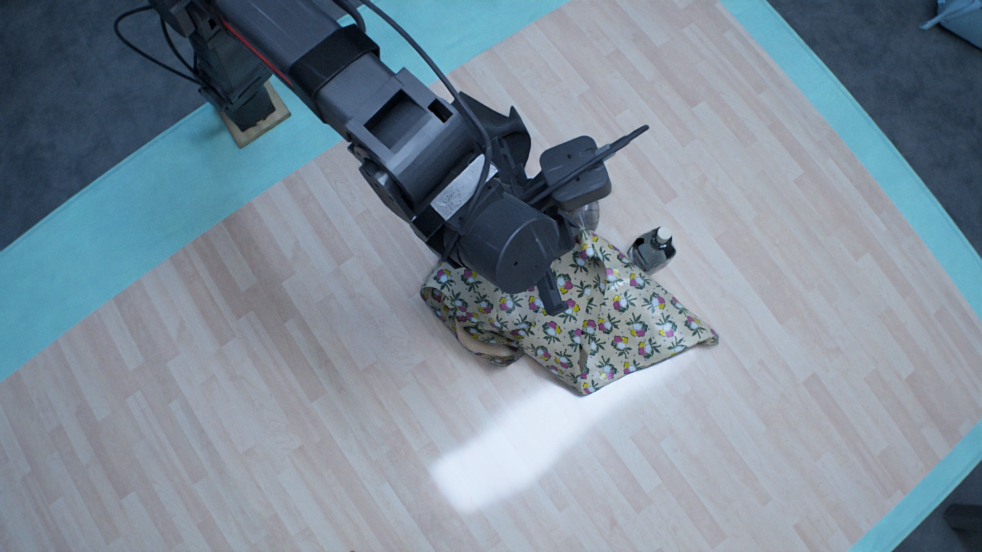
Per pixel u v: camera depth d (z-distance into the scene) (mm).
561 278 750
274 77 952
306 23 489
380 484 824
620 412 844
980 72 1808
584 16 973
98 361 857
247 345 863
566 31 967
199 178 917
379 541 808
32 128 1763
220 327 869
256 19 484
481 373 856
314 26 489
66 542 802
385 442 836
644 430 839
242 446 834
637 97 943
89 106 1776
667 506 818
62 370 854
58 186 1721
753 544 806
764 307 874
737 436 837
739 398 847
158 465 827
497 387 852
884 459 828
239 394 849
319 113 507
